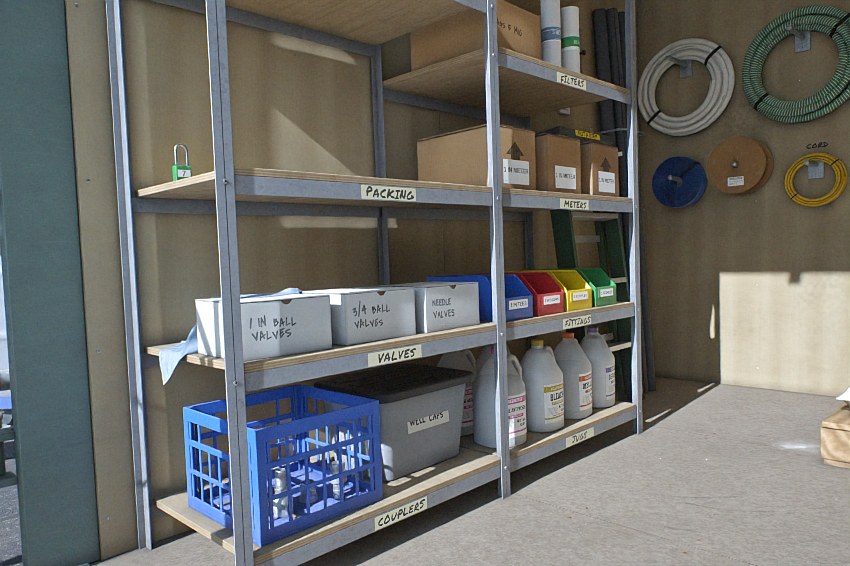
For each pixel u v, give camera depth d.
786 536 1.509
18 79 1.391
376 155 2.090
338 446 1.428
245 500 1.227
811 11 2.757
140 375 1.534
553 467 2.048
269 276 1.825
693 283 3.259
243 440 1.222
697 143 3.201
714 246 3.174
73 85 1.457
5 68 1.374
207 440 1.697
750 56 2.936
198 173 1.671
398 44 2.168
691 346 3.287
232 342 1.204
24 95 1.399
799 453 2.098
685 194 3.182
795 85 2.880
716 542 1.492
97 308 1.499
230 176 1.197
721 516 1.633
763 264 3.021
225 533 1.364
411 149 2.217
